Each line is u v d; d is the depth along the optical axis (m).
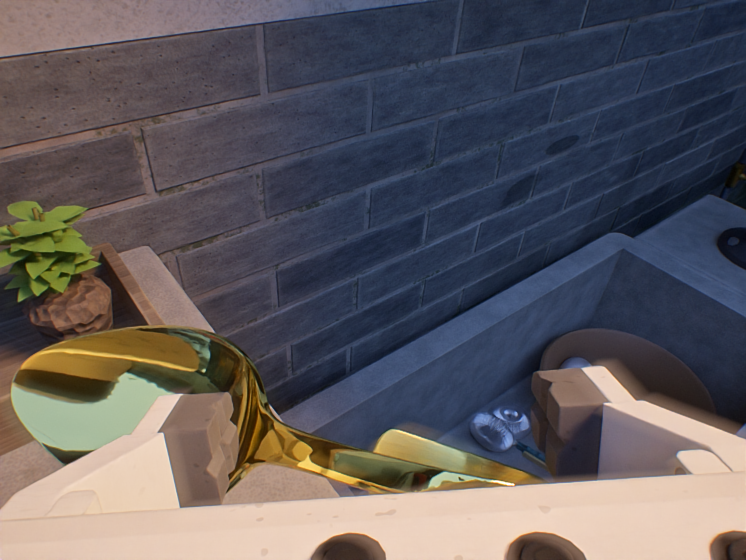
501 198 0.868
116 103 0.427
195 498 0.106
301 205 0.608
